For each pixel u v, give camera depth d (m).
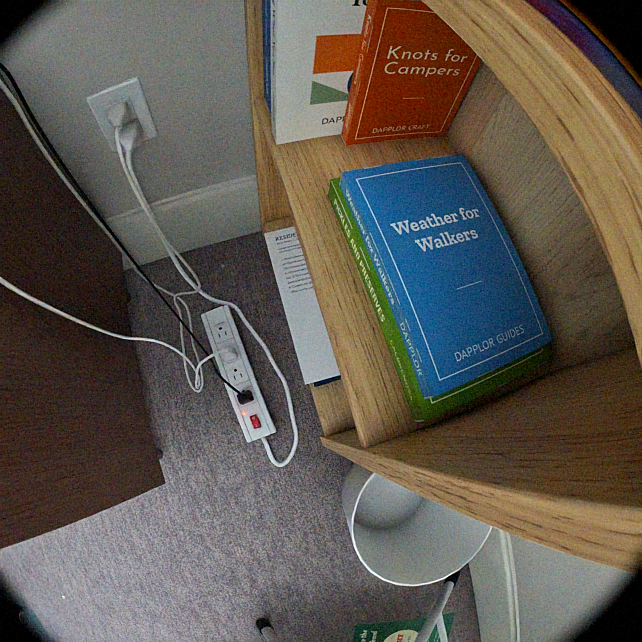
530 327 0.297
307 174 0.376
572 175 0.052
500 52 0.054
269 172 0.568
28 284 0.288
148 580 0.593
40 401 0.269
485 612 0.557
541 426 0.145
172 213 0.628
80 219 0.449
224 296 0.755
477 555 0.591
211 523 0.641
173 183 0.570
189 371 0.714
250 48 0.325
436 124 0.379
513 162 0.309
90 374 0.395
